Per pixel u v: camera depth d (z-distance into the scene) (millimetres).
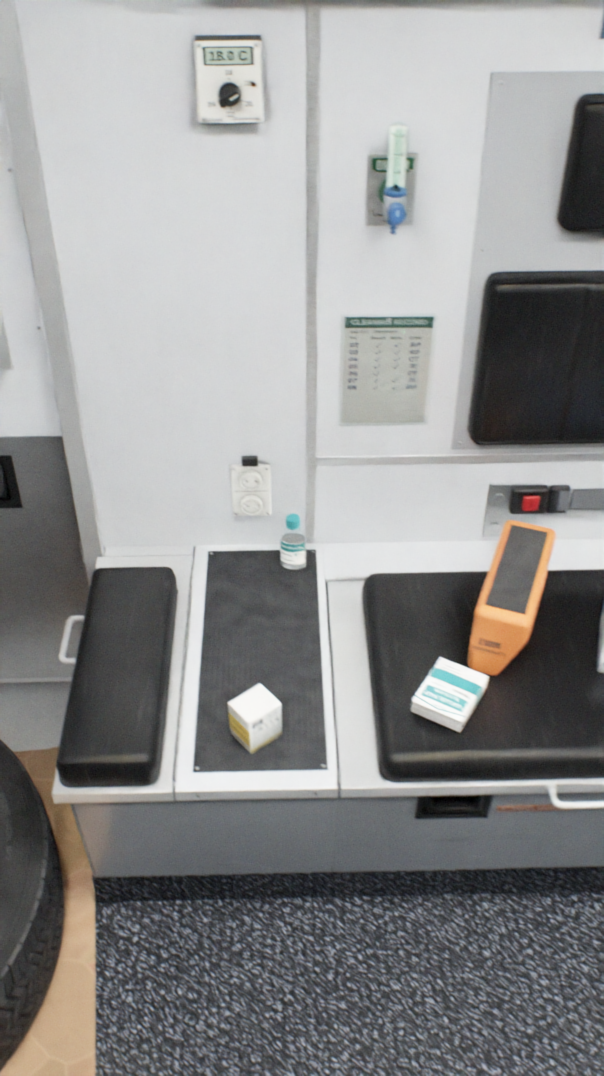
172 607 1843
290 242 1645
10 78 1462
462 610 1817
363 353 1773
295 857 1817
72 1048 1701
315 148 1548
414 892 1905
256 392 1819
